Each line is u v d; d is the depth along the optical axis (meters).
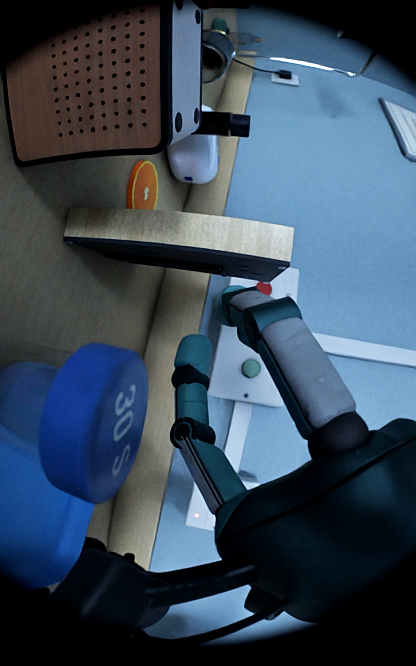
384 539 0.051
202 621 0.289
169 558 0.338
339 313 0.423
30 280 0.157
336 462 0.065
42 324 0.177
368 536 0.052
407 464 0.062
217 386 0.374
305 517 0.063
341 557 0.053
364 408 0.378
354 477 0.060
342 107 0.578
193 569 0.057
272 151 0.530
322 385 0.081
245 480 0.343
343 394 0.079
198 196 0.479
